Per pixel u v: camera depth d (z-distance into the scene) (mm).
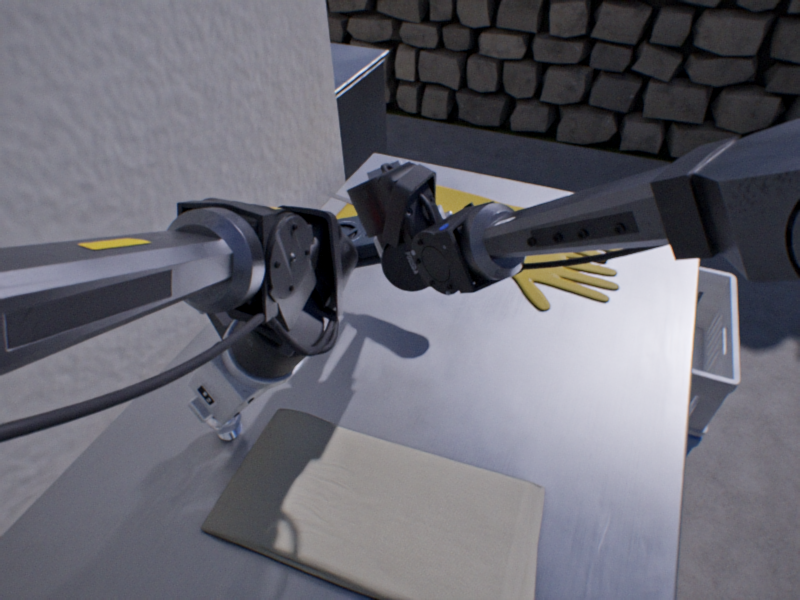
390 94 3162
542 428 583
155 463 564
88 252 198
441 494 523
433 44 2860
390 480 535
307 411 607
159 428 595
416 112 3166
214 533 507
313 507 516
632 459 553
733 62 2355
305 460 550
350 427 590
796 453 1511
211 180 693
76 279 179
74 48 483
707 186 224
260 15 694
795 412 1610
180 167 638
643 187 262
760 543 1334
